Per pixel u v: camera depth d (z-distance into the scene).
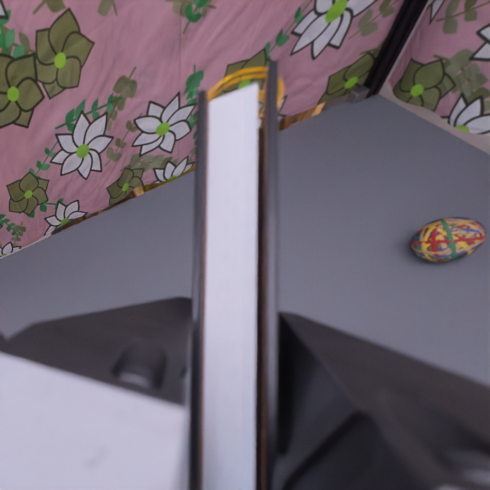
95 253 0.640
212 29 0.447
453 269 0.387
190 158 0.617
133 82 0.496
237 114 0.073
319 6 0.452
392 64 0.496
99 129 0.537
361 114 0.530
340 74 0.532
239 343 0.069
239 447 0.067
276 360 0.062
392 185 0.459
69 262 0.659
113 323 0.066
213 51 0.470
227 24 0.444
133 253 0.600
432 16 0.445
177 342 0.057
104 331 0.061
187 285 0.525
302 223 0.490
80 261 0.647
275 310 0.063
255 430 0.102
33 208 0.660
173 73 0.481
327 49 0.499
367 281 0.419
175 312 0.075
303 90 0.551
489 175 0.415
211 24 0.442
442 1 0.429
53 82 0.466
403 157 0.470
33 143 0.546
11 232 0.697
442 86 0.460
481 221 0.396
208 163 0.080
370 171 0.482
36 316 0.632
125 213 0.654
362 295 0.414
